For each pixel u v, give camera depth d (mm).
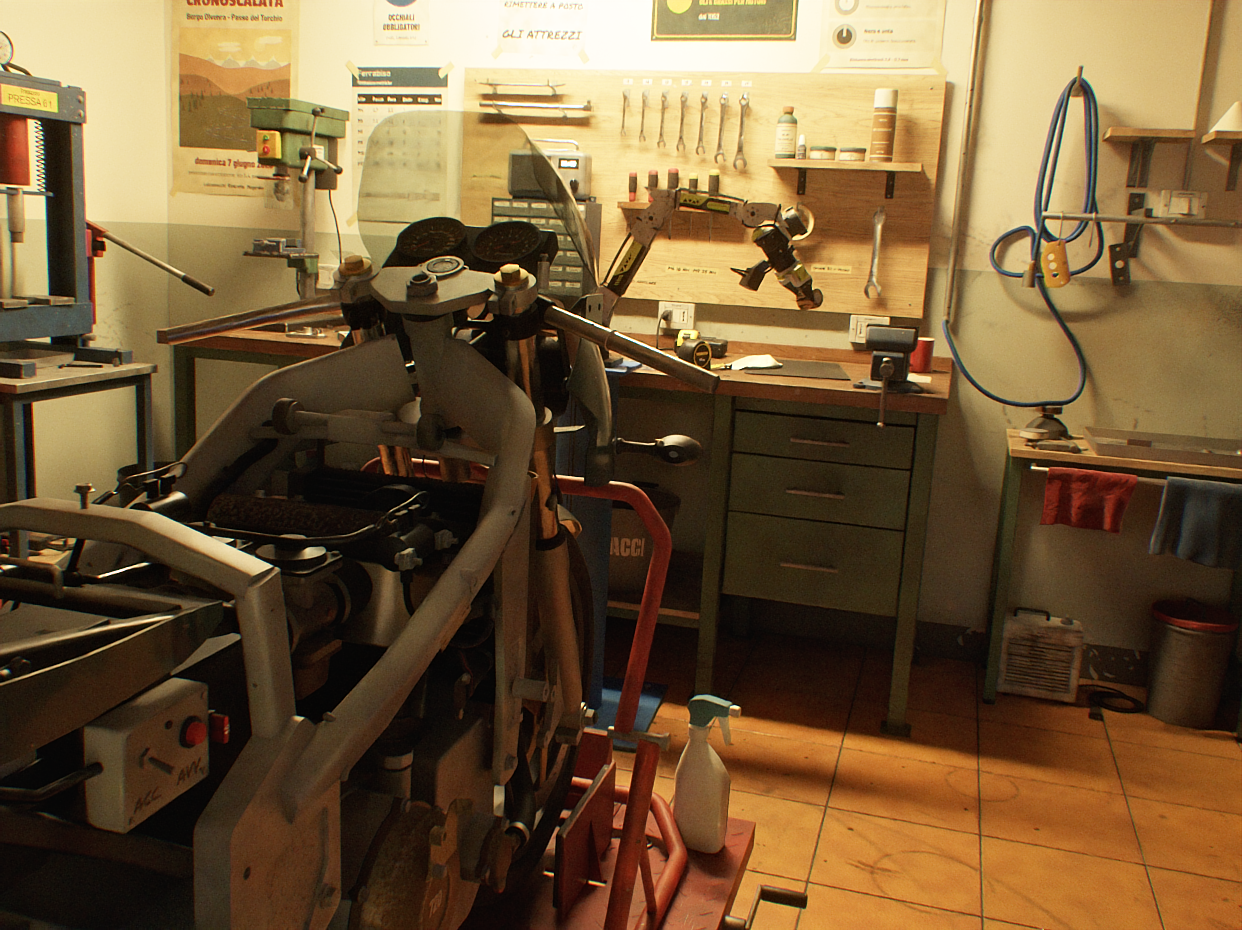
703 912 1875
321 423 1283
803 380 3083
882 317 3531
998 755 2992
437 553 1200
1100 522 3095
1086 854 2527
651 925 1787
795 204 3555
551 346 1635
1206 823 2689
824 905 2275
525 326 1396
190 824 881
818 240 3553
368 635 1176
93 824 747
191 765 803
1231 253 3269
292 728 882
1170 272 3320
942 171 3448
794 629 3806
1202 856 2540
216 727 901
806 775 2823
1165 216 3268
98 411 3976
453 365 1384
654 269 3711
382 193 3959
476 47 3786
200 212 4173
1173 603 3341
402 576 1110
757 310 3669
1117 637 3525
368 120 3930
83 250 3426
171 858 811
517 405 1288
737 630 3773
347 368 1401
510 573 1286
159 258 4197
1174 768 2971
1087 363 3422
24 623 894
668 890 1886
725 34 3557
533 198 3786
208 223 4171
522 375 1439
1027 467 3194
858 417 3021
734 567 3180
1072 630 3314
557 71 3695
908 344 2848
